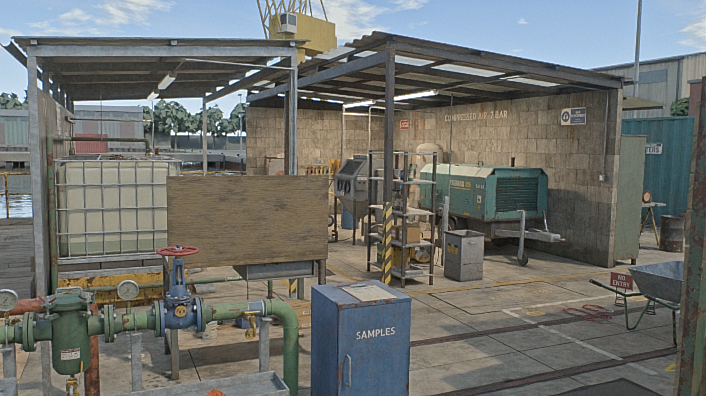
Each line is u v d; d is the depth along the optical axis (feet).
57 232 17.812
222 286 21.709
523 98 30.927
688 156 38.344
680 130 38.880
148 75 24.904
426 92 30.121
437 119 39.071
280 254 13.736
